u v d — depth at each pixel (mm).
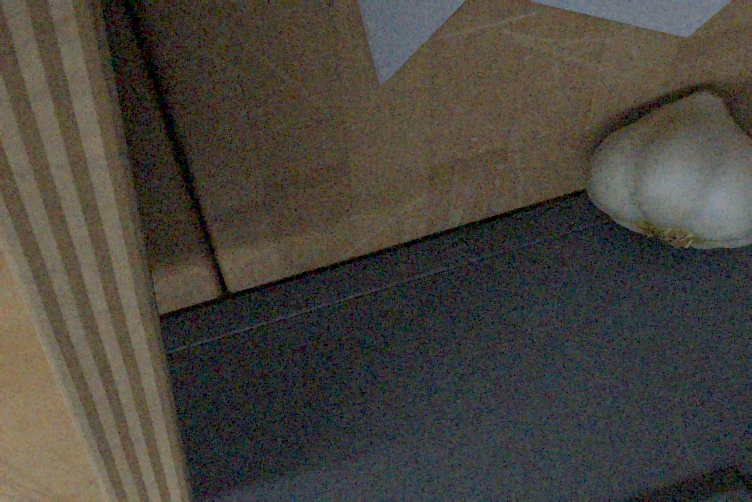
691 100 332
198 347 356
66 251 113
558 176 361
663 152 316
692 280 359
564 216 368
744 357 349
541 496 336
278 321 359
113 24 243
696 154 315
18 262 112
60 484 244
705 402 345
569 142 344
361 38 272
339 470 341
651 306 356
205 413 348
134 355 138
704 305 356
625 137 326
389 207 346
